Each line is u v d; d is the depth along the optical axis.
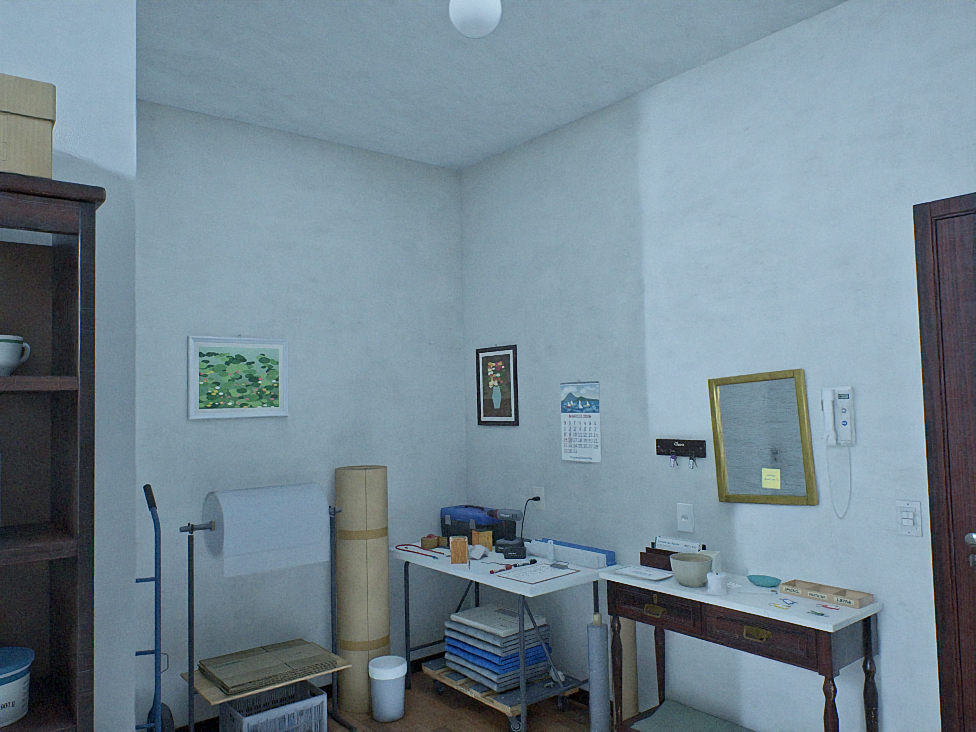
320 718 3.339
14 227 1.030
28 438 1.237
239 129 3.684
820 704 2.731
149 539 3.315
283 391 3.740
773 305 2.900
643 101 3.426
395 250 4.227
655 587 2.853
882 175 2.583
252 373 3.646
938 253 2.441
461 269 4.521
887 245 2.566
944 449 2.414
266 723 3.189
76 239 1.095
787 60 2.868
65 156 1.321
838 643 2.400
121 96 1.386
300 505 3.383
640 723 3.043
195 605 3.424
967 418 2.368
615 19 2.779
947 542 2.395
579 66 3.166
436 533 4.297
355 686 3.632
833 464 2.705
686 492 3.209
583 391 3.694
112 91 1.377
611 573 3.054
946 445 2.412
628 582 2.959
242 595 3.564
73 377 1.063
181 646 3.375
